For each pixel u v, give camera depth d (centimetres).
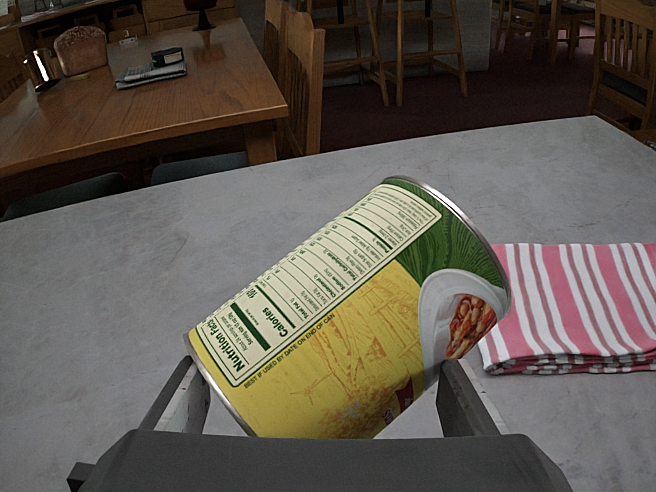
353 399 14.9
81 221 64.4
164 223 61.9
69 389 40.1
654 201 58.2
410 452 9.7
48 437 35.7
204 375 14.7
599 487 29.1
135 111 93.2
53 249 59.1
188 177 127.6
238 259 54.3
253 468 9.2
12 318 48.4
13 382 40.7
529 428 34.0
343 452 9.7
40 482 32.2
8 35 216.6
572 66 358.0
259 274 51.8
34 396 39.4
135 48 153.6
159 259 55.4
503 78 329.5
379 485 8.8
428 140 76.6
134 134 83.0
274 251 55.0
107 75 124.8
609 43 176.2
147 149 88.8
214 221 61.2
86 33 129.4
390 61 318.3
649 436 31.5
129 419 37.4
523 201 59.9
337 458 9.6
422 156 71.9
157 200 67.1
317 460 9.5
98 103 102.2
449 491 8.6
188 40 151.7
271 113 87.1
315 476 9.1
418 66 334.7
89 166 87.6
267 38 172.2
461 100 292.7
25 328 46.9
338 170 70.0
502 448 9.7
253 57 120.2
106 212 65.8
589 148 71.9
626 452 30.9
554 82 321.4
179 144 89.9
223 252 55.6
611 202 58.5
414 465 9.3
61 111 101.8
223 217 61.8
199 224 60.9
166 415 12.5
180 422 13.3
